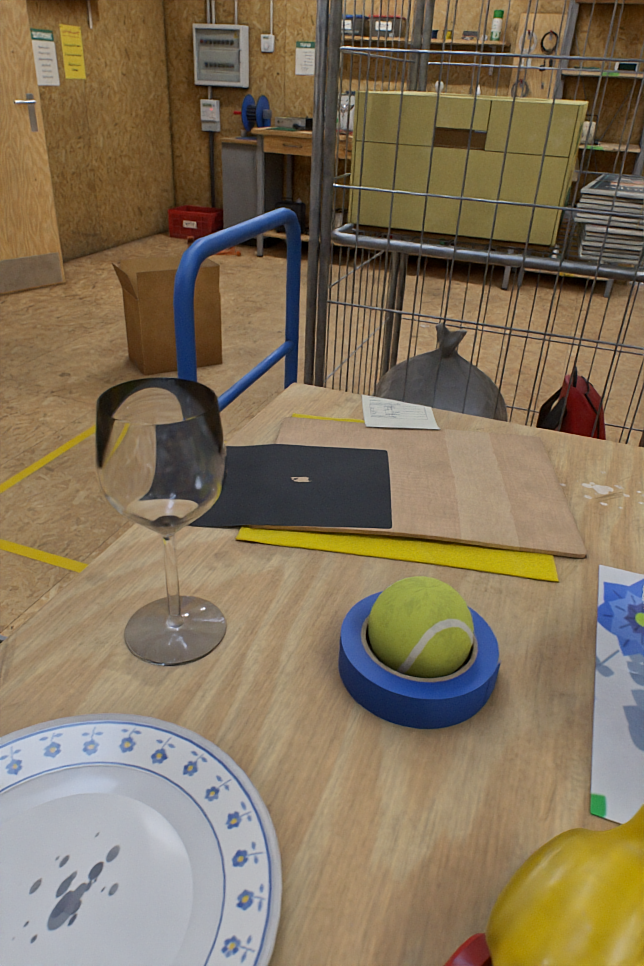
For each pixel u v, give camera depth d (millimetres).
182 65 5474
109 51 4867
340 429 742
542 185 1244
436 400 1575
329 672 445
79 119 4734
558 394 1830
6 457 2449
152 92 5416
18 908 308
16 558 1954
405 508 595
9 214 3999
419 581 426
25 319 3771
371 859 340
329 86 1206
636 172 4359
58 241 4283
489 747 401
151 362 3146
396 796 370
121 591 505
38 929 301
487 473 664
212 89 5479
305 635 474
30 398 2888
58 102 4522
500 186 1193
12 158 3901
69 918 305
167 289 3027
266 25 5131
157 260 3186
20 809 348
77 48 4576
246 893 309
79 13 4529
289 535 574
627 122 4637
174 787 358
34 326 3678
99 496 2255
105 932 301
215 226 5701
